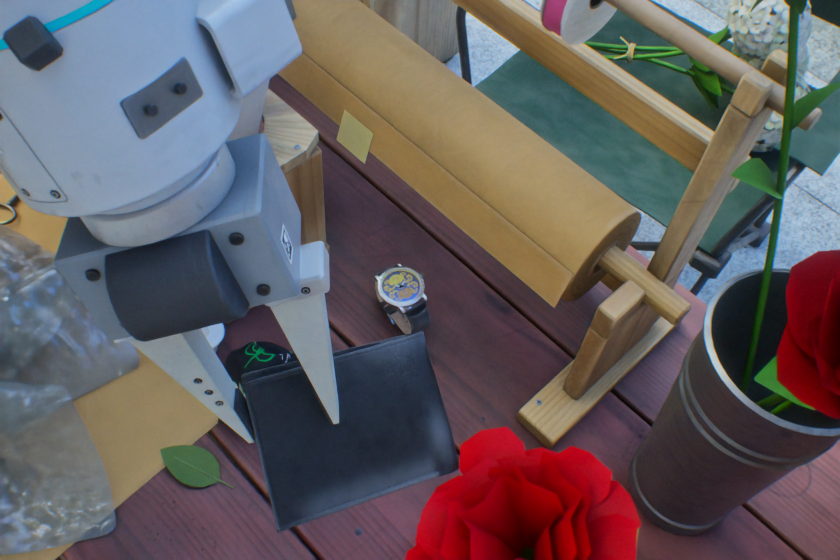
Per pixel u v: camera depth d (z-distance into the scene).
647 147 1.424
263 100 0.675
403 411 0.505
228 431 0.746
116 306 0.348
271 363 0.734
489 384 0.788
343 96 0.780
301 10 0.797
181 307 0.349
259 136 0.386
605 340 0.673
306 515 0.486
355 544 0.698
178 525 0.697
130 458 0.726
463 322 0.824
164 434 0.740
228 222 0.347
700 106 1.495
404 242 0.874
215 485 0.718
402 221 0.889
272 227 0.360
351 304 0.828
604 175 1.357
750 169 0.514
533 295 0.847
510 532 0.249
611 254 0.693
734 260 1.795
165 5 0.293
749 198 1.340
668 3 2.268
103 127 0.293
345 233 0.876
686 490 0.645
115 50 0.282
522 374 0.796
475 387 0.785
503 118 0.729
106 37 0.278
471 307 0.834
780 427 0.507
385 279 0.789
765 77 0.521
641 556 0.707
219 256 0.354
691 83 1.527
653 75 1.532
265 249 0.359
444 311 0.830
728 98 1.503
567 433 0.765
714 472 0.600
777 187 0.524
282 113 0.732
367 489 0.498
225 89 0.330
